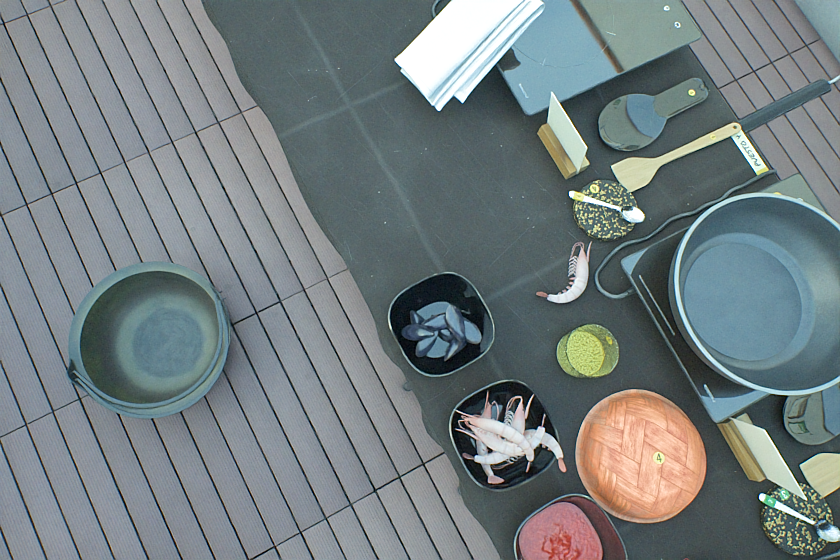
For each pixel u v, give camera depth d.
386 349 1.069
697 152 1.078
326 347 1.707
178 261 1.733
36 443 1.603
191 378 1.653
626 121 1.075
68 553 1.550
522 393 0.925
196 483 1.606
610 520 0.863
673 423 0.907
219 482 1.610
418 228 1.014
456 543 1.615
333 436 1.655
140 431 1.626
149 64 1.862
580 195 1.027
